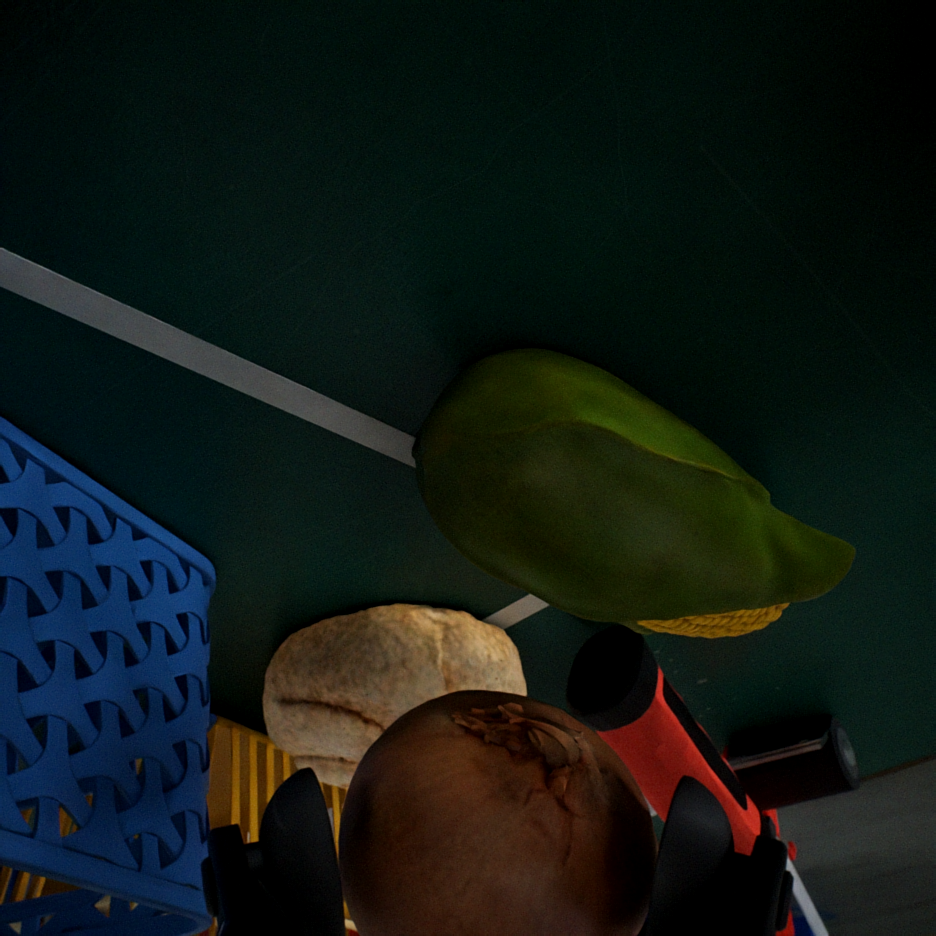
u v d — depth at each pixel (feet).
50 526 1.006
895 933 16.045
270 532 1.184
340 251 0.846
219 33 0.686
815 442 1.093
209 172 0.776
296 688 1.320
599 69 0.722
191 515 1.148
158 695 1.069
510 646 1.376
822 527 1.233
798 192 0.819
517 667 1.377
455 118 0.748
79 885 0.902
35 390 0.967
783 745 1.667
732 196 0.819
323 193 0.797
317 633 1.328
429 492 0.873
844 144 0.783
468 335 0.934
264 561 1.235
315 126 0.748
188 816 1.050
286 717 1.321
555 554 0.860
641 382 0.999
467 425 0.835
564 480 0.829
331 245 0.840
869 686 1.630
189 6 0.670
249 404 0.998
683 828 0.721
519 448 0.824
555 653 1.478
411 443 1.058
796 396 1.028
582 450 0.832
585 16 0.689
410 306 0.901
